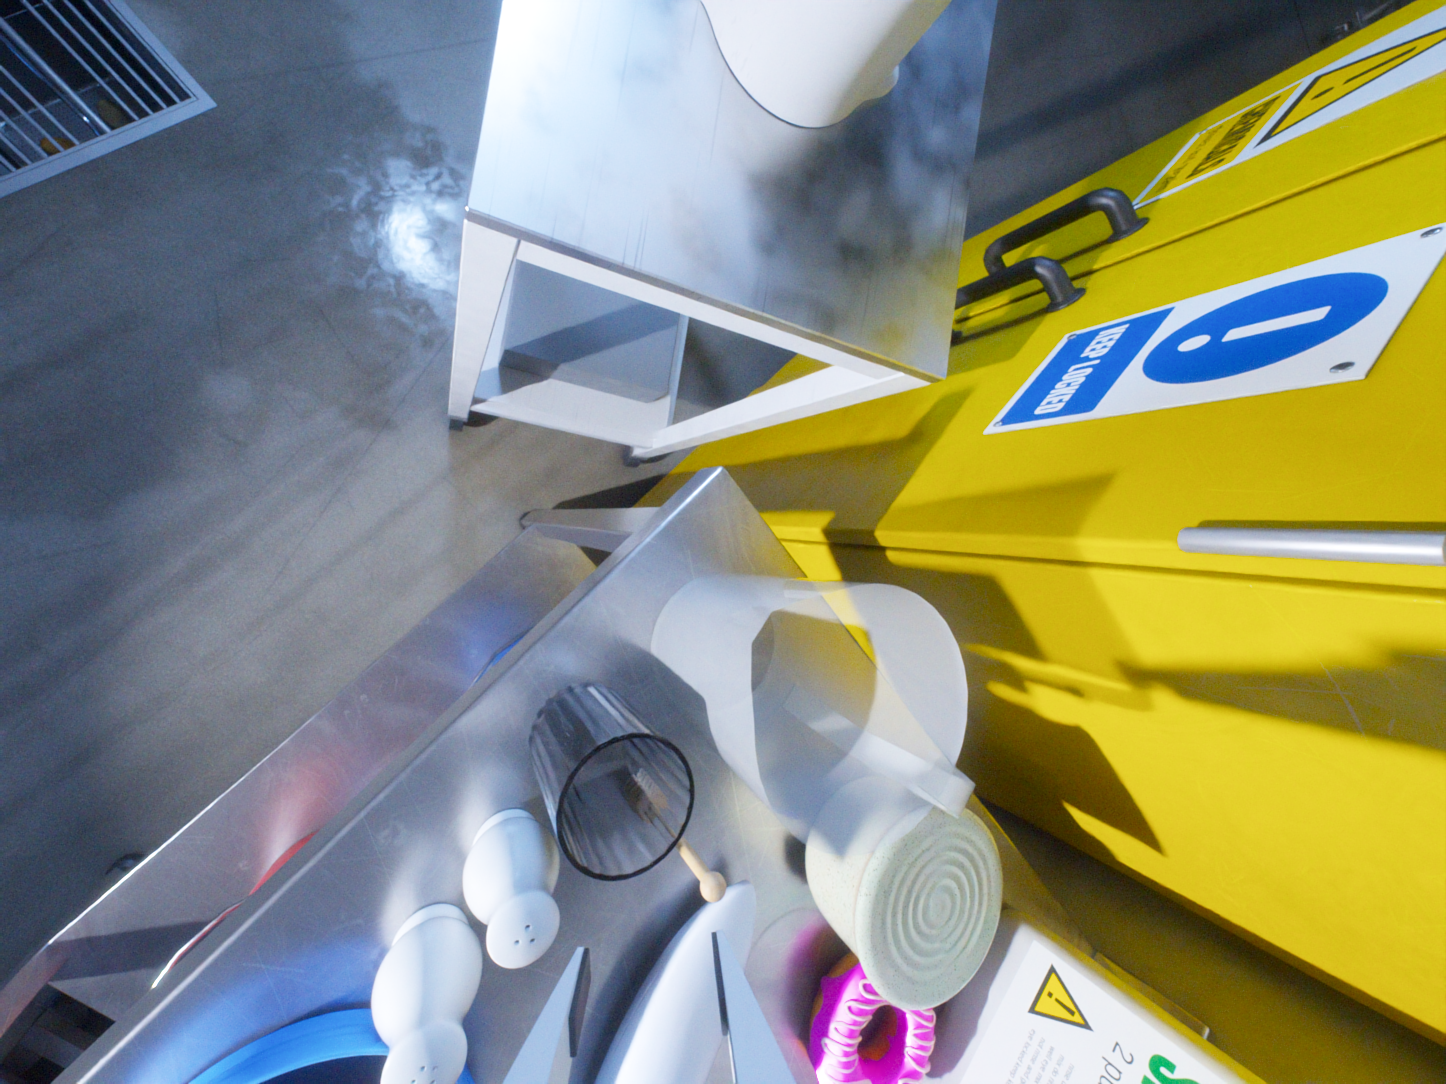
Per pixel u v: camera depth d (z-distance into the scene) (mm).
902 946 339
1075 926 533
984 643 445
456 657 930
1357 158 426
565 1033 171
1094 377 420
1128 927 554
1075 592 334
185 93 975
